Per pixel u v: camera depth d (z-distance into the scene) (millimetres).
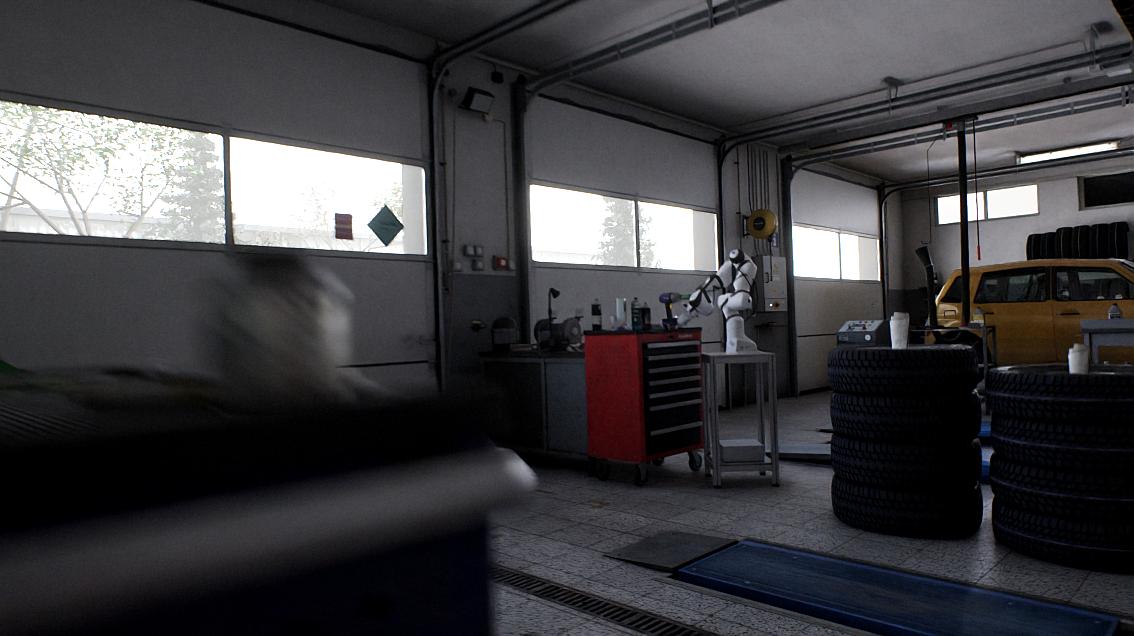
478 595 404
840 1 5402
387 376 5375
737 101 7774
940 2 5475
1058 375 2950
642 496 4387
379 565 362
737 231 9007
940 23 5870
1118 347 7968
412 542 376
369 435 353
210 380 390
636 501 4267
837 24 5823
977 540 3325
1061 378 2934
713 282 4869
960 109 8041
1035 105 8289
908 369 3390
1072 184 11166
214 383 387
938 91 6951
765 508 4013
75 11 4047
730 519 3813
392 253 5443
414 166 5612
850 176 11433
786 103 7903
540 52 6211
